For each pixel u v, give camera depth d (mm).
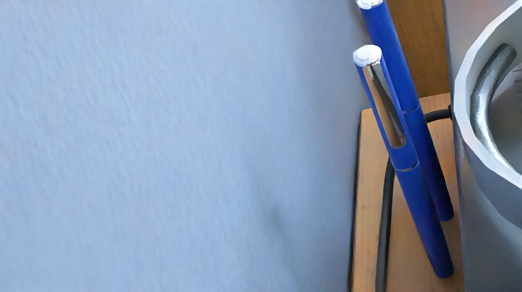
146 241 293
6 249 221
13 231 225
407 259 502
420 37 729
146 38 323
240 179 385
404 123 422
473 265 374
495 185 369
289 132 462
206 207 345
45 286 234
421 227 458
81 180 262
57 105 257
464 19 493
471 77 414
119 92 296
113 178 281
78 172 261
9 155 230
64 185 253
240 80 408
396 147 425
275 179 427
